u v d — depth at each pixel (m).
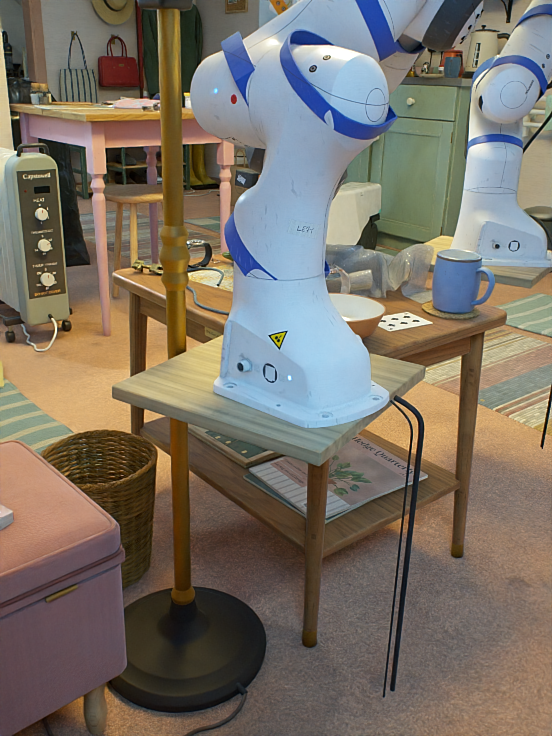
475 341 1.296
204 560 1.445
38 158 2.311
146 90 5.740
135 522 1.317
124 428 1.965
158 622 1.212
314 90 0.717
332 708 1.117
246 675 1.148
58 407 2.076
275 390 0.849
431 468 1.450
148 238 4.146
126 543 1.322
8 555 0.867
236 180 1.498
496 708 1.125
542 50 1.385
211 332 1.285
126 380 0.911
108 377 2.285
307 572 1.187
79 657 0.955
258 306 0.848
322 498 1.139
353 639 1.254
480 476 1.777
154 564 1.430
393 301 1.324
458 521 1.440
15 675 0.894
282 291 0.839
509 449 1.910
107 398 2.140
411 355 1.200
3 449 1.109
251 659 1.172
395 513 1.298
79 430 1.948
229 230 0.863
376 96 0.729
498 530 1.567
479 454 1.881
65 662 0.942
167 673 1.125
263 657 1.191
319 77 0.719
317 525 1.153
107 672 0.997
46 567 0.878
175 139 0.911
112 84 5.435
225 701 1.124
